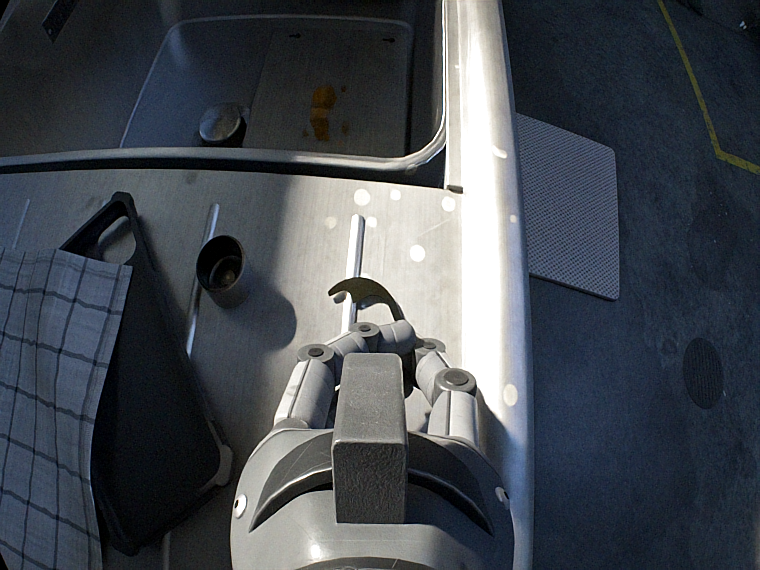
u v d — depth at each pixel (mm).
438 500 89
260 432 206
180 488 186
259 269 234
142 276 221
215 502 192
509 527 102
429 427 149
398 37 709
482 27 283
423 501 87
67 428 179
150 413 197
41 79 393
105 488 180
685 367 1178
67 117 467
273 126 627
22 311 207
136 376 202
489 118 254
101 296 212
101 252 230
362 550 75
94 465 182
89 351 197
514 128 259
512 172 243
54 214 236
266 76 662
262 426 207
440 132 271
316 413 133
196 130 642
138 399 198
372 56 688
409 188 257
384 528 80
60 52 420
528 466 192
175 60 697
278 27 732
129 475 185
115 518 175
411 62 716
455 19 309
